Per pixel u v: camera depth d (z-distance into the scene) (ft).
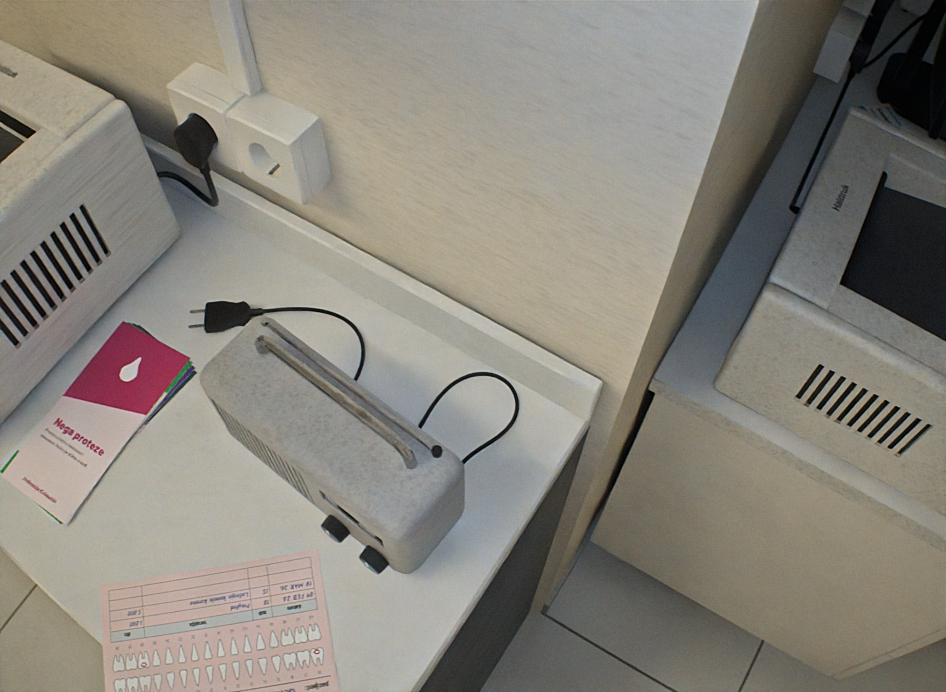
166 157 2.831
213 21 2.157
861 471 2.904
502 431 2.436
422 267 2.550
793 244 2.603
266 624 2.142
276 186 2.396
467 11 1.621
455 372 2.586
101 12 2.470
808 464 2.933
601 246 1.965
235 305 2.664
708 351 3.182
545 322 2.378
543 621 4.984
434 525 2.048
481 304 2.513
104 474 2.369
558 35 1.537
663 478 3.764
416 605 2.186
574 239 2.006
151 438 2.440
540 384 2.488
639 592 5.087
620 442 3.429
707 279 3.445
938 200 2.886
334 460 1.993
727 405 3.052
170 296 2.732
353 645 2.122
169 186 3.013
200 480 2.370
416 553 2.058
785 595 3.962
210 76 2.326
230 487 2.361
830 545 3.337
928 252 2.763
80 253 2.431
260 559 2.242
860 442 2.754
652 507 4.071
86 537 2.258
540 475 2.401
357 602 2.187
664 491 3.859
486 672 4.328
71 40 2.755
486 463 2.420
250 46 2.138
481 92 1.790
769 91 2.086
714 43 1.346
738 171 2.338
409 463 1.958
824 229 2.643
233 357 2.147
